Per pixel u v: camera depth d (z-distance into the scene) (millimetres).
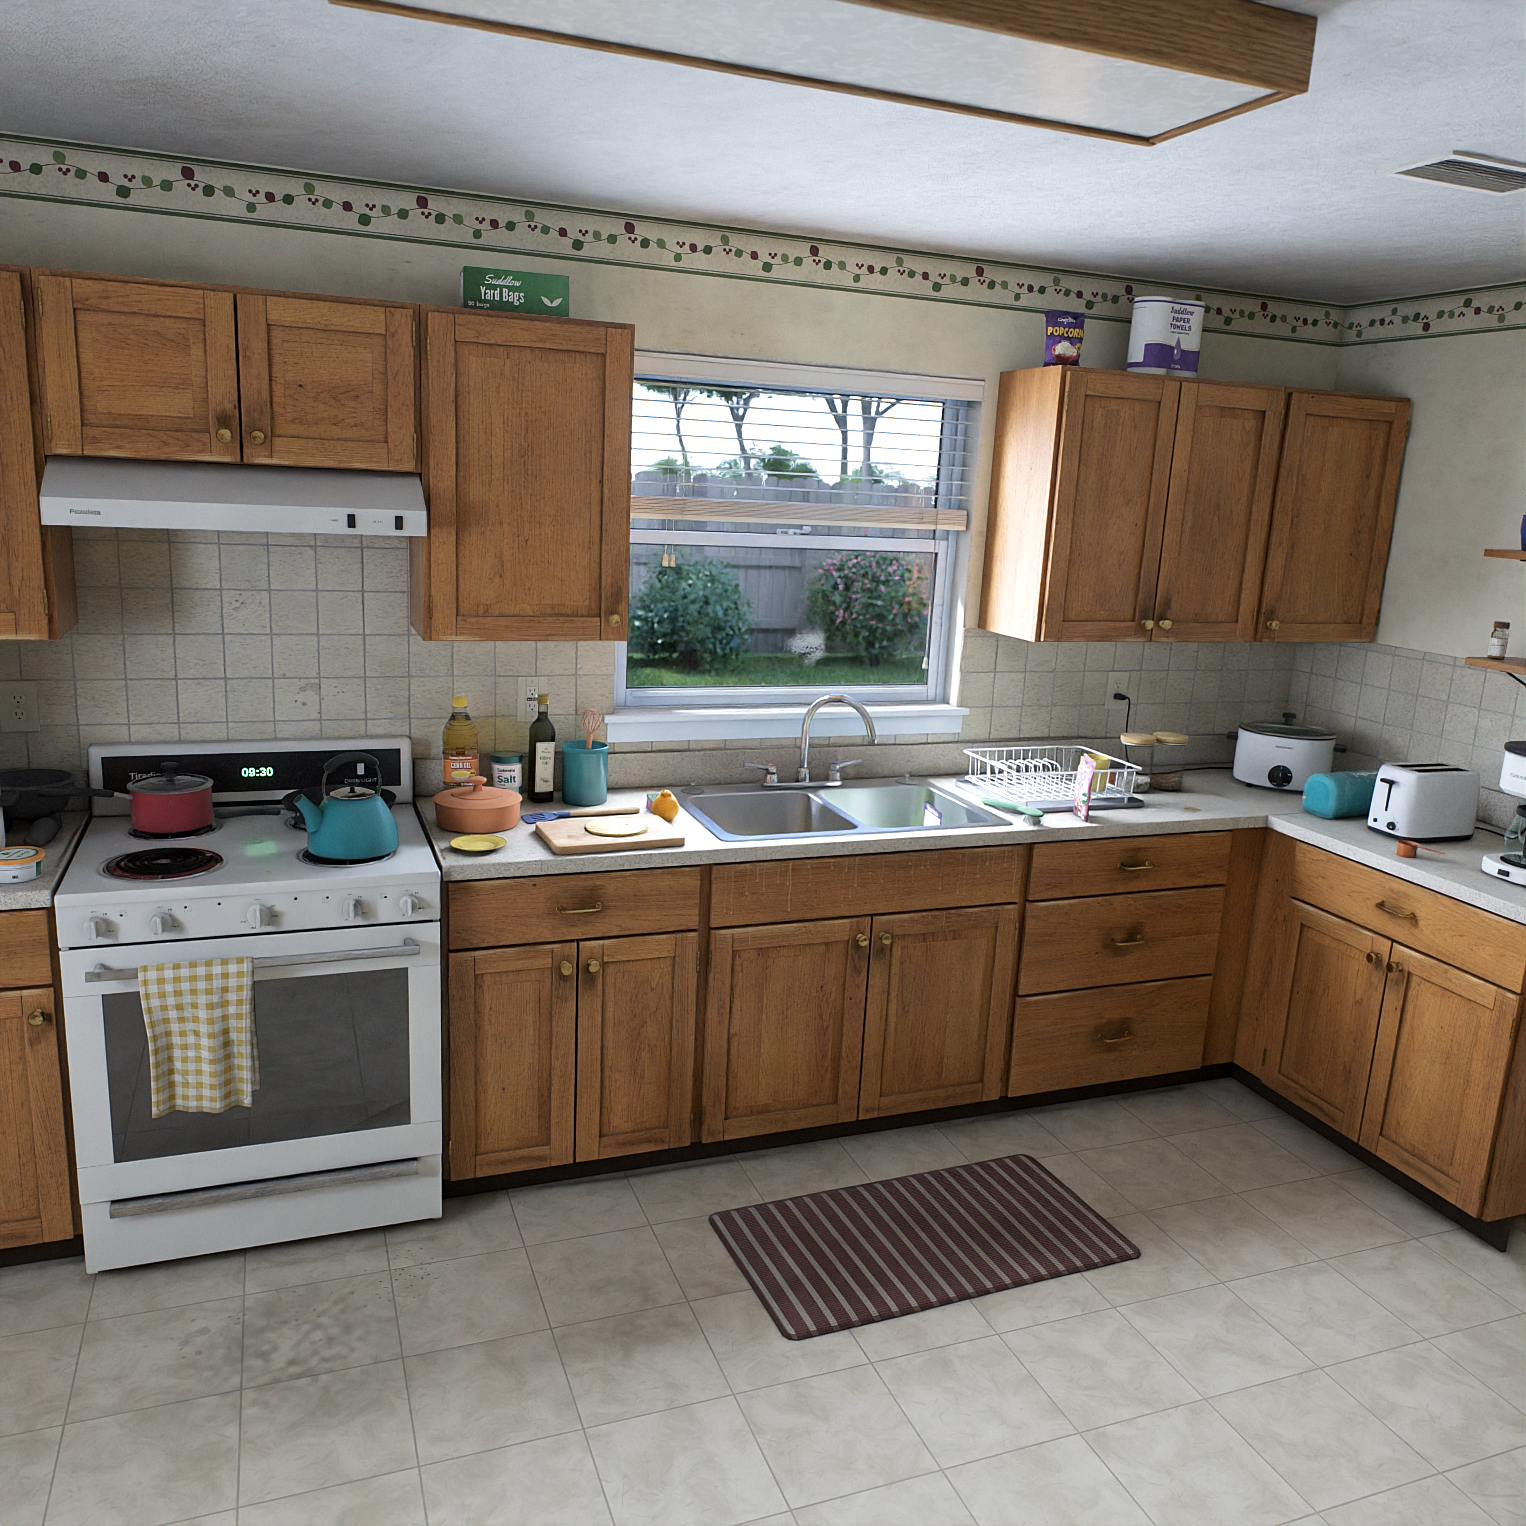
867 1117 3424
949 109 1904
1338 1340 2775
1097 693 4105
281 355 2728
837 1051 3348
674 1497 2256
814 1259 2950
